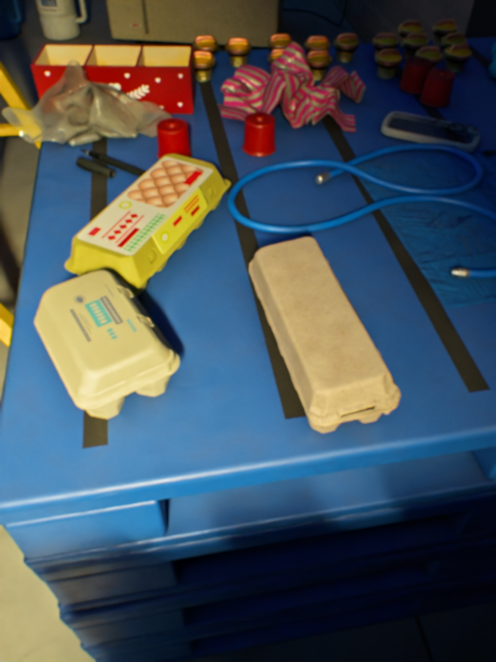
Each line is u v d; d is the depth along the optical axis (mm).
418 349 635
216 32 2441
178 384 595
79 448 541
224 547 641
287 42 1145
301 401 582
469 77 1138
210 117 1001
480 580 889
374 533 762
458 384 602
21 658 923
